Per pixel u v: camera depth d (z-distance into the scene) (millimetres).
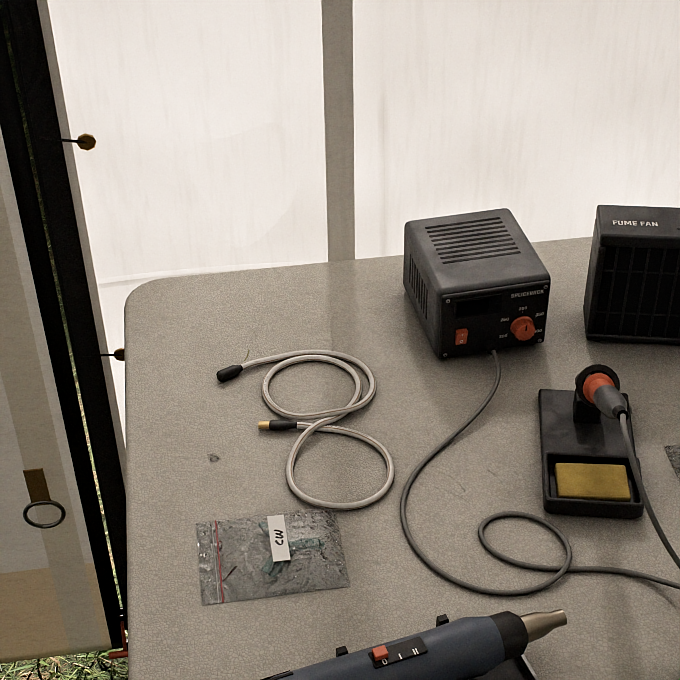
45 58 1203
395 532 1024
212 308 1275
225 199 1343
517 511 1035
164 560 1003
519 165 1373
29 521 1600
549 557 999
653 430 1118
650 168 1402
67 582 1692
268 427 1120
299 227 1380
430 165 1355
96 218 1335
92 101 1248
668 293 1175
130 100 1253
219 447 1108
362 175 1350
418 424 1129
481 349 1195
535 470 1079
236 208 1352
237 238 1377
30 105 1231
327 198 1360
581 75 1313
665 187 1422
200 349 1221
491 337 1188
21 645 1759
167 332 1244
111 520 1615
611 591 971
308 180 1343
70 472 1562
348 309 1271
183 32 1215
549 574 985
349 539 1018
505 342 1196
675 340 1206
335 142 1317
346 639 937
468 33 1263
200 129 1285
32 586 1687
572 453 1066
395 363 1200
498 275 1164
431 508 1045
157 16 1201
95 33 1204
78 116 1257
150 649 932
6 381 1455
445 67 1283
